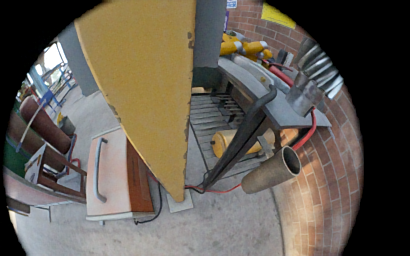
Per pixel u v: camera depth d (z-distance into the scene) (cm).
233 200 83.0
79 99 162.1
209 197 84.4
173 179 24.1
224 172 51.0
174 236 72.7
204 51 7.4
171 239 71.7
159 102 6.9
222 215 78.7
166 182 24.9
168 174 20.4
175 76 5.3
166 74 5.1
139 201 54.6
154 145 11.4
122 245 67.1
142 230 73.6
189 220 77.6
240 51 18.9
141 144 10.6
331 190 22.1
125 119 7.2
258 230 71.7
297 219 50.9
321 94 5.3
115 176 46.8
